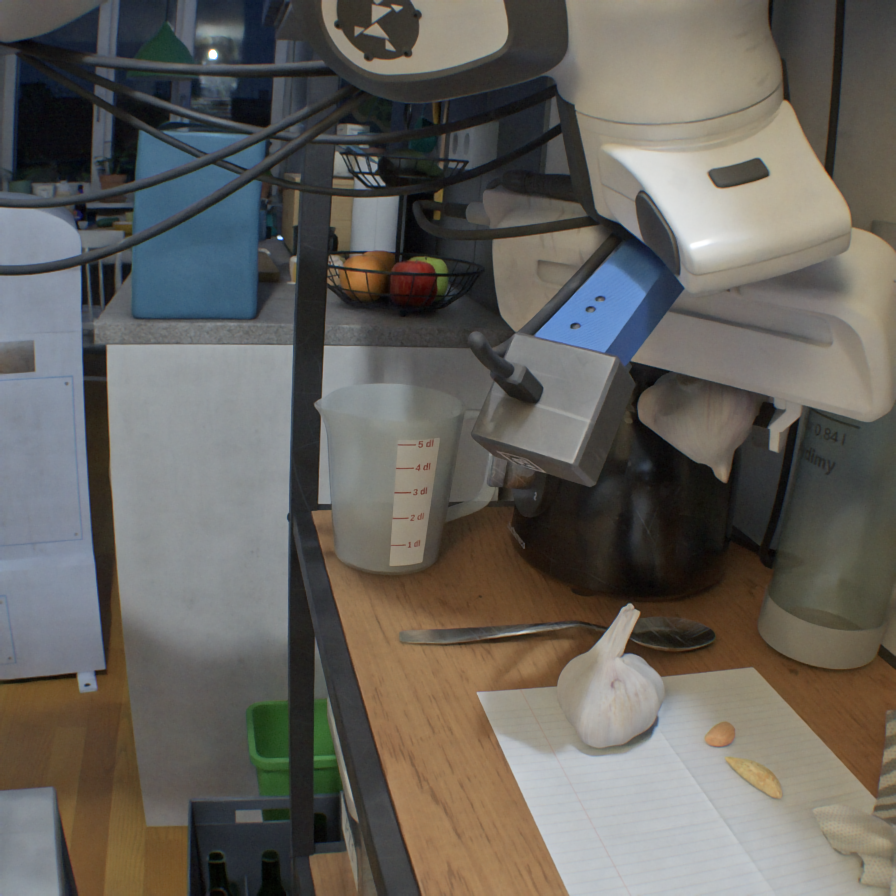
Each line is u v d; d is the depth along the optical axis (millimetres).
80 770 1586
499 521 725
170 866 1383
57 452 1727
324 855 843
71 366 1686
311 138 377
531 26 274
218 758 1447
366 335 1261
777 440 420
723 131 293
